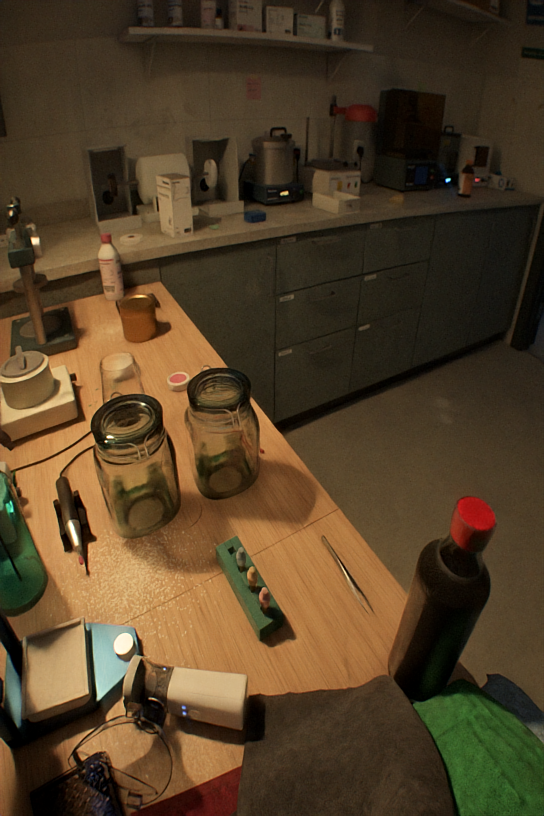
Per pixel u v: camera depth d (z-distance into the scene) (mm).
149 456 513
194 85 1744
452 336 2521
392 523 1686
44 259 1283
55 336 1025
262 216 1613
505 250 2454
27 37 1348
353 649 474
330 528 610
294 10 1807
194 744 397
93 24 1446
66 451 736
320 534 601
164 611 509
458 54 2381
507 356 2788
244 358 1758
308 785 340
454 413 2272
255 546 585
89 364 975
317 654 470
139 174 1593
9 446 440
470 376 2576
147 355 1008
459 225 2128
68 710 400
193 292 1511
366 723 368
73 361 987
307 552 578
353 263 1855
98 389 892
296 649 474
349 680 447
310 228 1640
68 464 701
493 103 2565
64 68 1464
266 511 634
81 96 1540
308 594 529
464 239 2197
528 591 1428
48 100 1484
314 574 551
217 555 557
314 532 604
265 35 1599
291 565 562
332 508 639
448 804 280
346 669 456
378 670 454
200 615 506
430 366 2645
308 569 557
